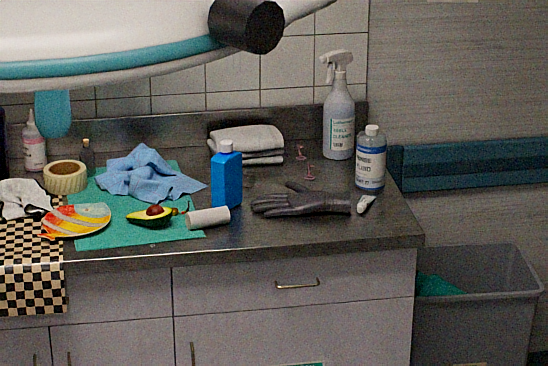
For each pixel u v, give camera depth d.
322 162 3.287
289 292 2.950
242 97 3.361
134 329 2.922
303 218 2.986
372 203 3.062
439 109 3.486
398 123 3.483
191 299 2.912
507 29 3.414
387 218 2.987
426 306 3.358
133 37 0.934
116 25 0.928
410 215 3.002
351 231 2.925
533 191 3.656
